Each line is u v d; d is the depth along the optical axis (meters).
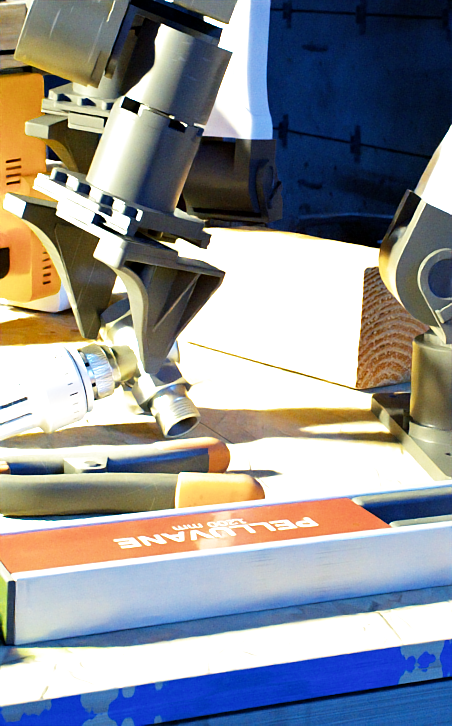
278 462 0.982
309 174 7.804
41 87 1.348
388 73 7.140
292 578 0.748
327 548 0.754
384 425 1.070
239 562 0.735
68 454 0.907
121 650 0.696
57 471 0.898
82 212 0.936
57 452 0.986
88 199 0.934
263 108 1.462
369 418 1.092
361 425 1.074
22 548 0.731
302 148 7.854
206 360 1.246
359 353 1.153
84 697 0.654
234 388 1.161
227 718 0.724
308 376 1.206
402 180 7.074
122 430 1.040
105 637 0.709
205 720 0.719
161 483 0.870
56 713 0.650
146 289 0.950
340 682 0.703
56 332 1.328
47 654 0.690
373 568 0.766
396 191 7.121
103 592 0.709
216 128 1.442
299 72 7.850
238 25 1.431
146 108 0.958
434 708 0.768
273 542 0.747
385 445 1.028
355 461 0.990
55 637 0.703
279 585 0.746
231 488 0.869
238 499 0.869
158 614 0.722
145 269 0.947
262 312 1.224
